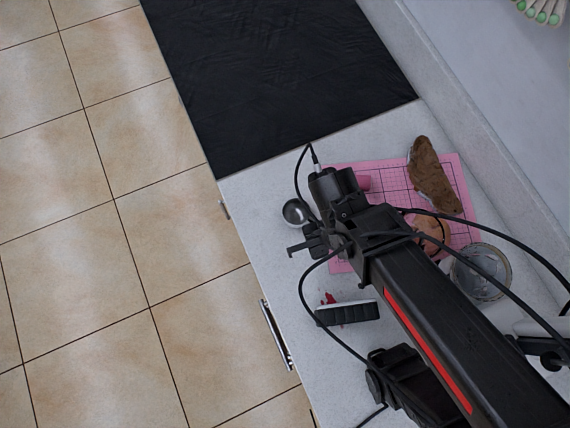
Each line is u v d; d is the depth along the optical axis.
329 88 0.785
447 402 0.366
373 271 0.357
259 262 0.670
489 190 0.700
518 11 0.479
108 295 1.522
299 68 0.800
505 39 0.555
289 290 0.655
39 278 1.540
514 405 0.234
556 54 0.491
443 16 0.654
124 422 1.379
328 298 0.651
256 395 1.413
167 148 1.734
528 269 0.672
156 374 1.432
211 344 1.468
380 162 0.731
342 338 0.631
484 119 0.653
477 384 0.248
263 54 0.810
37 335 1.470
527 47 0.527
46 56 1.888
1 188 1.662
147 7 0.847
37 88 1.827
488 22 0.571
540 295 0.657
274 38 0.824
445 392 0.384
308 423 1.386
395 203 0.705
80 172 1.690
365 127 0.759
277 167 0.728
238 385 1.423
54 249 1.578
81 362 1.441
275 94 0.779
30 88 1.827
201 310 1.508
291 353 0.622
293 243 0.681
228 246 1.592
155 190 1.668
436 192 0.696
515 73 0.563
